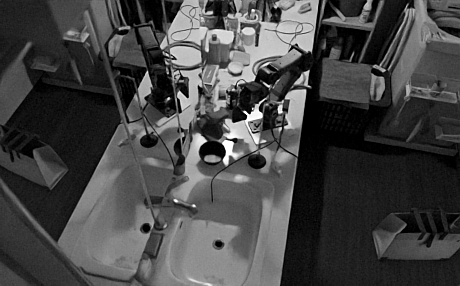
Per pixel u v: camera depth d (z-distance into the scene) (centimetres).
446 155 275.0
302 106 195.2
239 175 167.7
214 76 198.1
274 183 166.7
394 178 261.8
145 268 133.1
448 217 216.5
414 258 225.1
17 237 62.4
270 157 175.2
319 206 247.3
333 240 233.3
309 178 260.2
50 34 43.4
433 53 216.3
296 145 179.8
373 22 244.7
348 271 221.9
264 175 169.1
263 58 214.9
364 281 218.6
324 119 275.7
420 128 257.3
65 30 43.9
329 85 250.5
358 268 223.1
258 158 170.4
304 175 261.5
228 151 176.7
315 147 276.4
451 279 220.5
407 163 269.8
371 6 238.7
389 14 272.3
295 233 235.5
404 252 217.9
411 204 249.8
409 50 235.6
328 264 224.1
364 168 266.3
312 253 228.0
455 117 249.6
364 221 241.6
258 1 238.5
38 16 41.7
